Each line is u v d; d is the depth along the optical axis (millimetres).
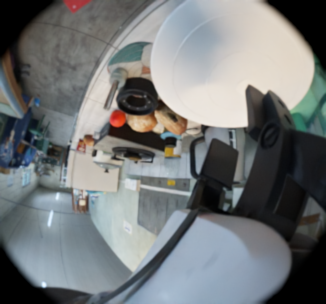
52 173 4646
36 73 577
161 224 635
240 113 179
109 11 285
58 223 1773
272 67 61
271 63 57
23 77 481
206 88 138
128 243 834
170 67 112
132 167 991
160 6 60
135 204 872
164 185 697
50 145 4159
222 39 60
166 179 697
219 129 317
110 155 733
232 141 292
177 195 613
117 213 1064
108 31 471
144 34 111
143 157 683
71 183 776
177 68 113
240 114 182
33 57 340
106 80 216
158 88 153
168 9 64
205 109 191
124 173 1074
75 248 1212
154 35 114
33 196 2374
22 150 1361
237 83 113
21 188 1630
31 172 2673
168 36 71
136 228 801
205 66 102
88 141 592
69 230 1731
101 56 720
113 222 1103
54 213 2159
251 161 374
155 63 108
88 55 669
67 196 4345
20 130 1027
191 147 406
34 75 585
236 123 218
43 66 547
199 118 226
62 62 633
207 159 88
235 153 91
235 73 98
